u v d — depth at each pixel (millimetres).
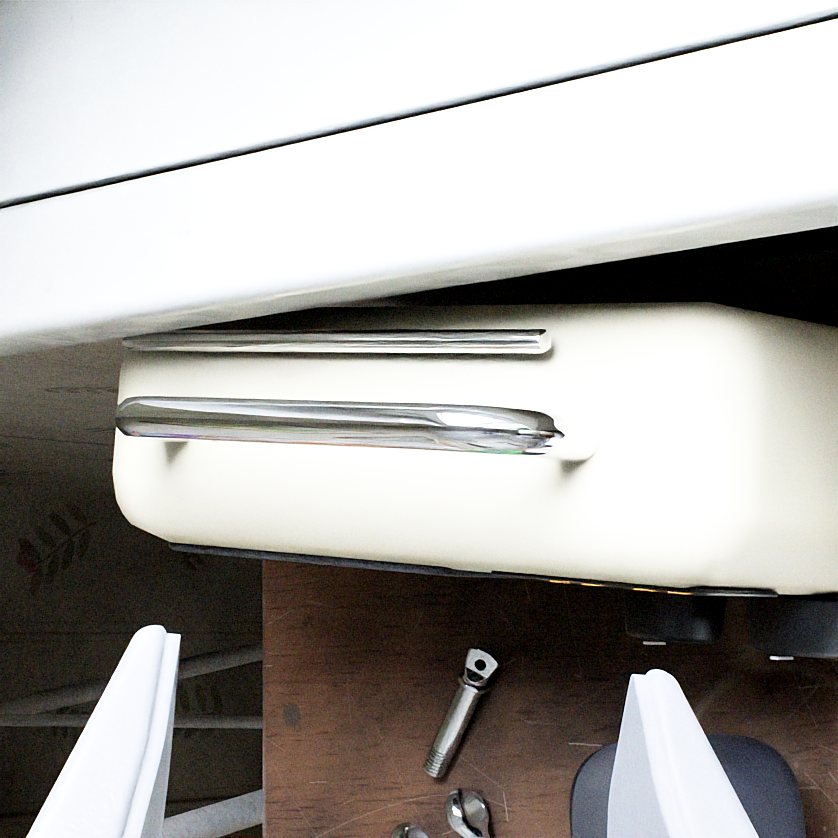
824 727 633
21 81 639
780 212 472
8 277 636
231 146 579
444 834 722
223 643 1799
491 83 522
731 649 655
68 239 620
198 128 588
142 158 602
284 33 569
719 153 478
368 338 576
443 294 805
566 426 526
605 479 530
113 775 137
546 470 542
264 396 609
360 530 587
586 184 501
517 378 550
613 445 529
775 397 526
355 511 586
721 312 531
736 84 476
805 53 465
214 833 1014
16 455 1405
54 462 1457
